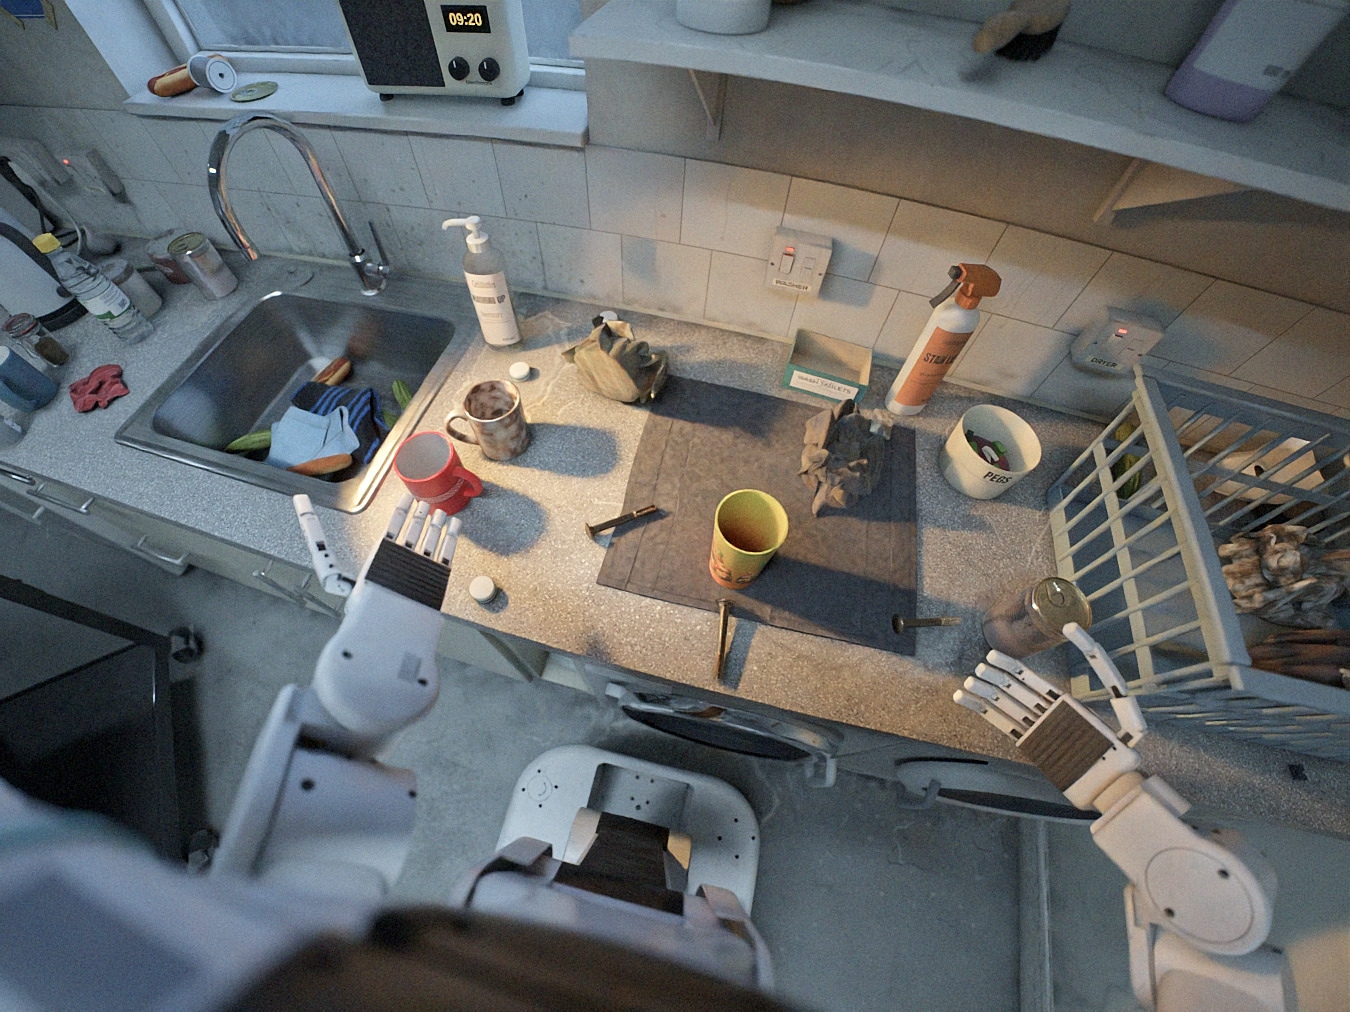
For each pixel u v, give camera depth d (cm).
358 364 108.2
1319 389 65.9
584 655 61.5
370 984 7.4
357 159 79.0
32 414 79.0
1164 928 36.2
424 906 10.3
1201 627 42.4
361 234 92.8
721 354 87.6
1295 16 30.6
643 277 86.7
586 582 66.3
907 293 75.4
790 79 38.4
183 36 79.3
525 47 67.8
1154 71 42.7
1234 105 35.7
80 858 8.5
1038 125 35.9
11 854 7.9
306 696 30.1
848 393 80.0
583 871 43.5
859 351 83.0
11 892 7.1
